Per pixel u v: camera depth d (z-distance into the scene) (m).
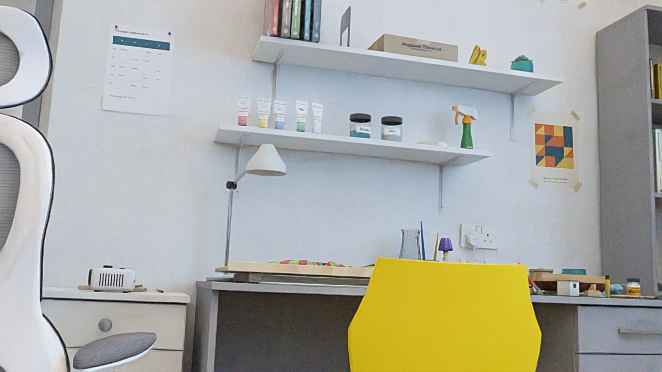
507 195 2.431
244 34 2.258
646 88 2.312
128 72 2.137
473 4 2.511
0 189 0.972
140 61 2.152
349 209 2.266
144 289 1.934
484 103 2.461
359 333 1.311
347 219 2.259
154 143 2.127
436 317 1.317
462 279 1.324
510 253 2.401
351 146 2.152
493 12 2.529
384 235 2.285
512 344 1.358
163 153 2.130
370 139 2.108
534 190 2.464
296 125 2.260
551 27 2.588
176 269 2.089
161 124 2.142
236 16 2.260
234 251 2.144
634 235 2.312
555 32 2.590
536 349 1.382
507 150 2.458
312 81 2.297
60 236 2.014
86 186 2.054
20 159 0.959
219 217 2.147
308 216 2.225
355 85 2.337
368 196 2.290
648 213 2.253
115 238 2.055
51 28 2.790
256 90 2.241
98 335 1.645
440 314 1.318
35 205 0.950
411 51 2.205
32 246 0.955
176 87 2.172
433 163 2.372
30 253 0.957
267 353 2.043
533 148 2.488
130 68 2.141
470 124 2.323
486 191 2.411
